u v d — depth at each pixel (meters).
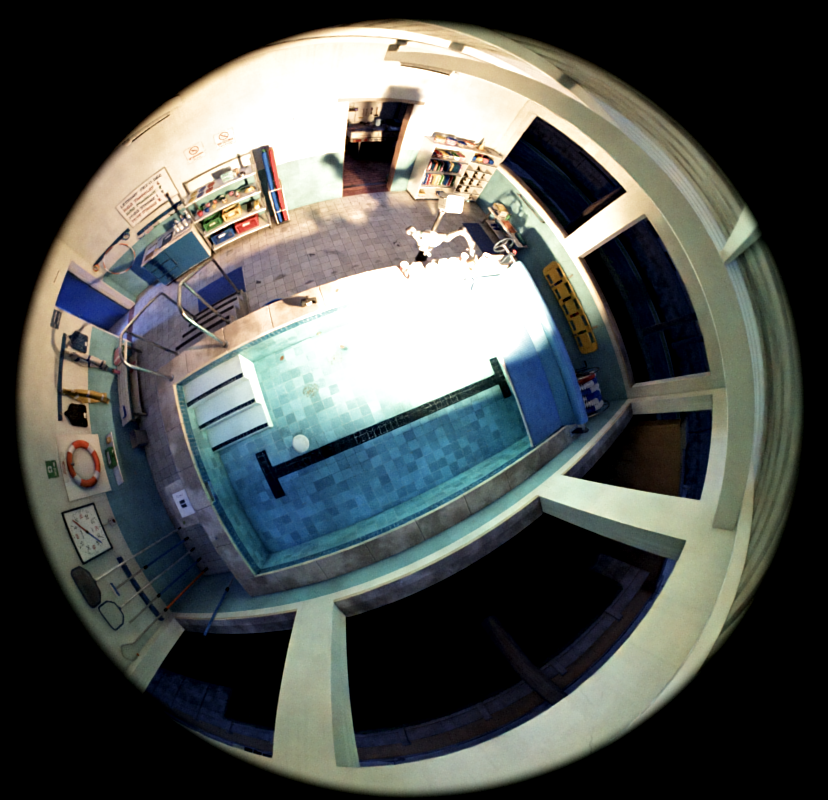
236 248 2.424
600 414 2.834
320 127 1.204
